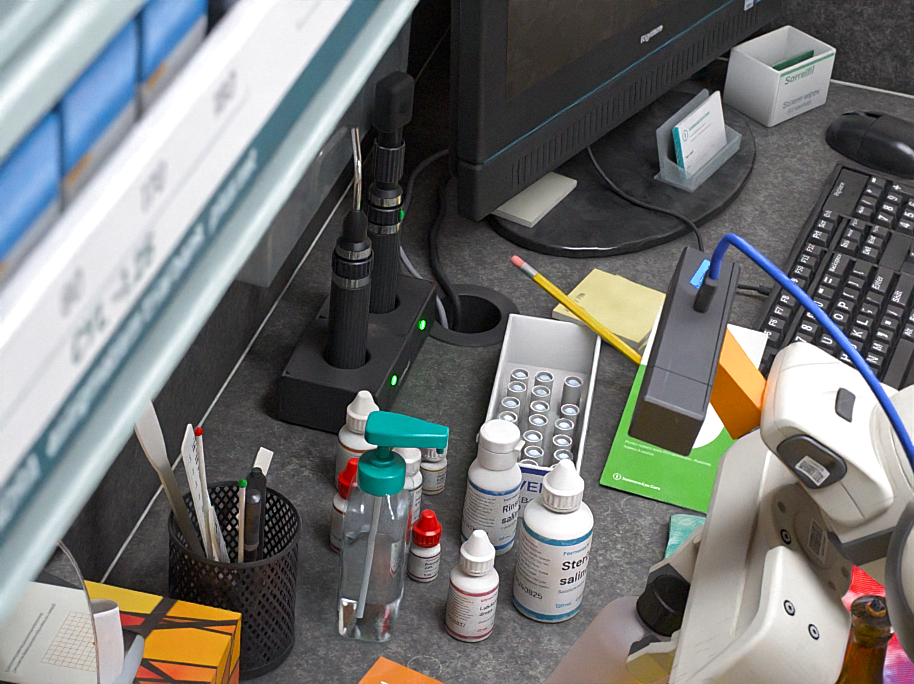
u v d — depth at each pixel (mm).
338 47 560
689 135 1990
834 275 1872
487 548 1467
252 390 1709
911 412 1061
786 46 2174
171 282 468
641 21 1914
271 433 1667
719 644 1085
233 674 1405
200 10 483
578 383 1697
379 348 1692
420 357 1763
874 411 1080
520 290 1853
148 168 439
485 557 1467
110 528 1511
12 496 404
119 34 439
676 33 1976
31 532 438
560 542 1481
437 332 1790
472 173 1777
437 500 1620
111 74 438
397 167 1668
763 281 1896
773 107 2104
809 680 1064
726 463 1217
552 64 1810
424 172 1995
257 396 1703
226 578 1401
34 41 387
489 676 1475
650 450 1663
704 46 2034
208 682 1341
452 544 1581
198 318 506
